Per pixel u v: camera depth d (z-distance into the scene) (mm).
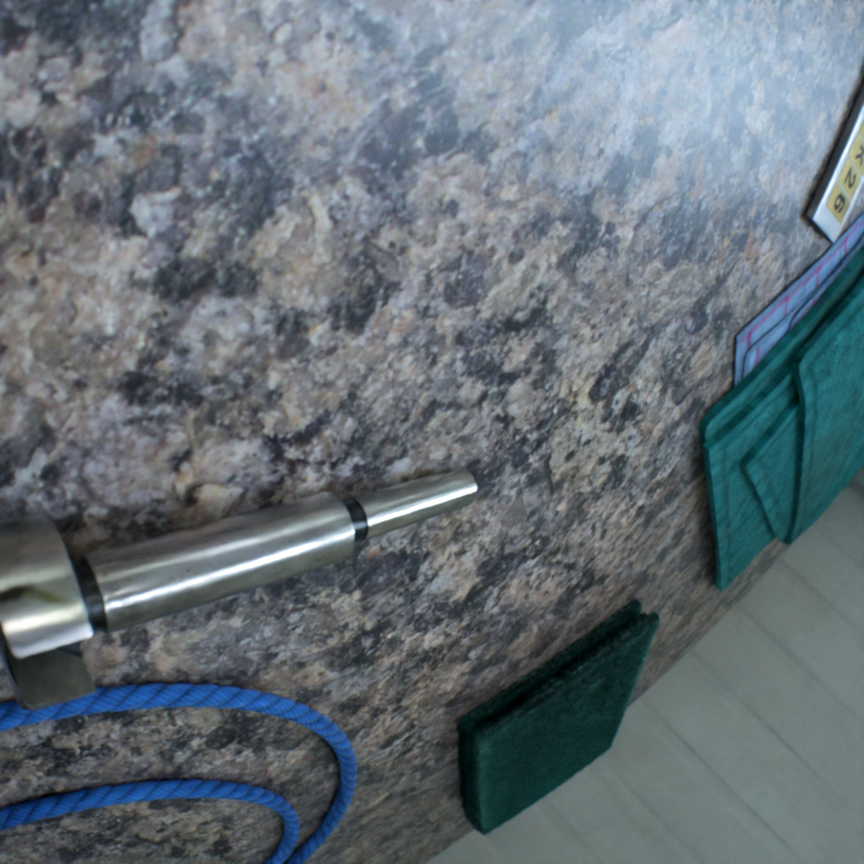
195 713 182
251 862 269
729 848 482
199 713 183
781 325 248
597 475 229
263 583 138
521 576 239
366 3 101
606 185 157
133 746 175
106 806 184
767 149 185
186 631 161
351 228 126
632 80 142
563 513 231
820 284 253
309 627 188
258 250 118
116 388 117
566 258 163
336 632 196
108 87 87
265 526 138
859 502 617
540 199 148
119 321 110
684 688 584
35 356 104
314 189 118
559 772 382
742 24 150
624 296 184
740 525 327
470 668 260
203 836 229
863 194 241
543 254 158
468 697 277
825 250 244
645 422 229
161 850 220
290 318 130
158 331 116
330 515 147
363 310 139
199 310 118
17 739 147
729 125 169
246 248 117
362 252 131
